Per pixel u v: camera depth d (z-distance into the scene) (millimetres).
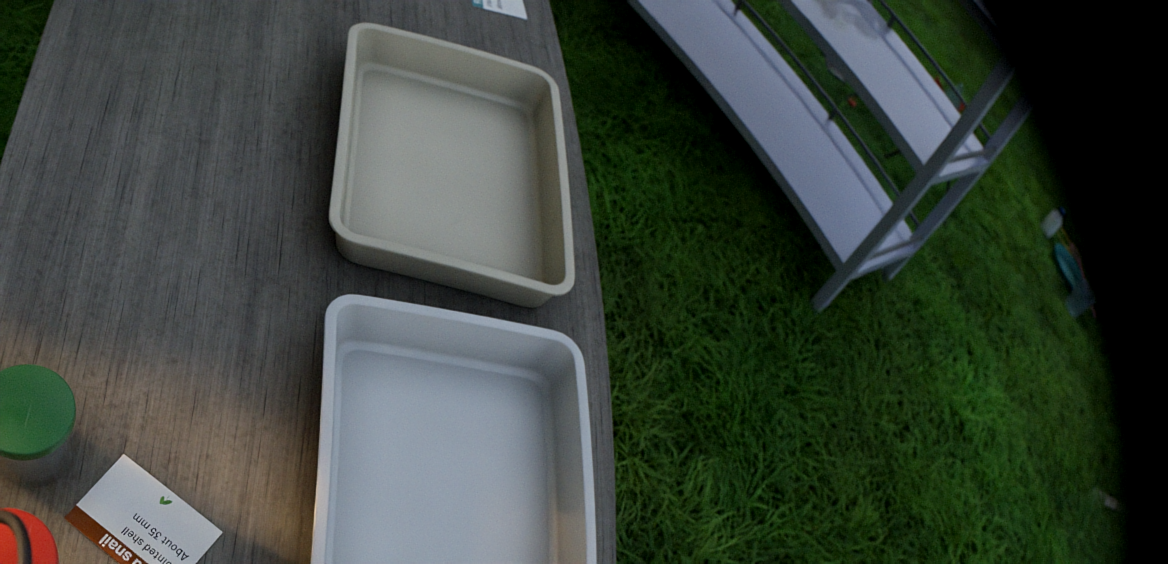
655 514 1516
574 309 846
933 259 1685
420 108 930
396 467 801
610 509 780
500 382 821
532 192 888
